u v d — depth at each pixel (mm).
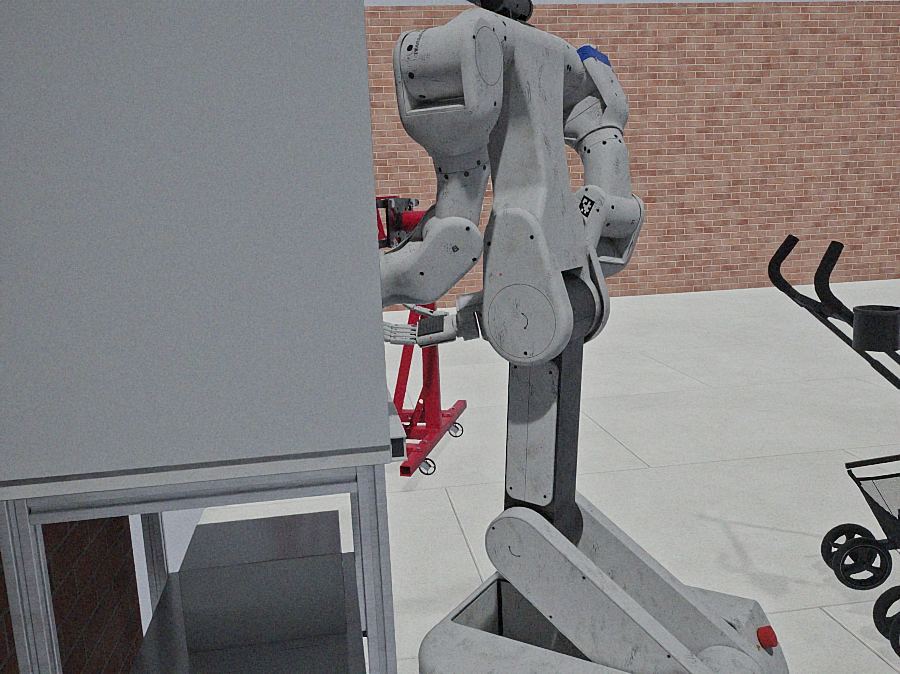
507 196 1325
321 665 1622
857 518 2767
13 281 1088
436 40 1116
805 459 3386
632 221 1456
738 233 9062
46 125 1062
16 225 1076
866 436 3655
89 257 1099
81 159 1076
